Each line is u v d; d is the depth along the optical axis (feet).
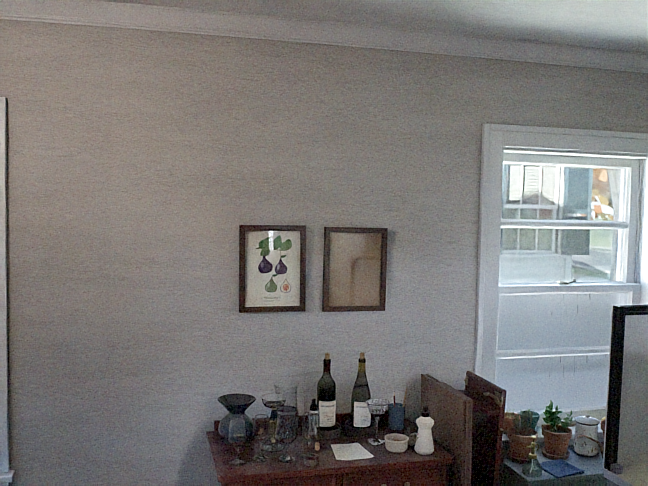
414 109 9.336
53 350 8.326
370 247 9.256
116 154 8.374
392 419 8.955
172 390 8.730
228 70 8.659
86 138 8.272
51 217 8.225
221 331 8.846
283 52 8.825
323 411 8.617
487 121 9.629
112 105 8.325
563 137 9.895
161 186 8.537
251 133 8.785
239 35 8.646
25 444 8.308
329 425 8.633
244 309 8.790
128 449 8.633
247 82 8.730
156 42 8.411
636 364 7.421
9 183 8.079
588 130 9.966
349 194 9.174
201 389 8.826
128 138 8.398
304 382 9.177
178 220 8.617
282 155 8.906
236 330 8.895
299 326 9.110
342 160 9.119
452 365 9.727
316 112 8.987
